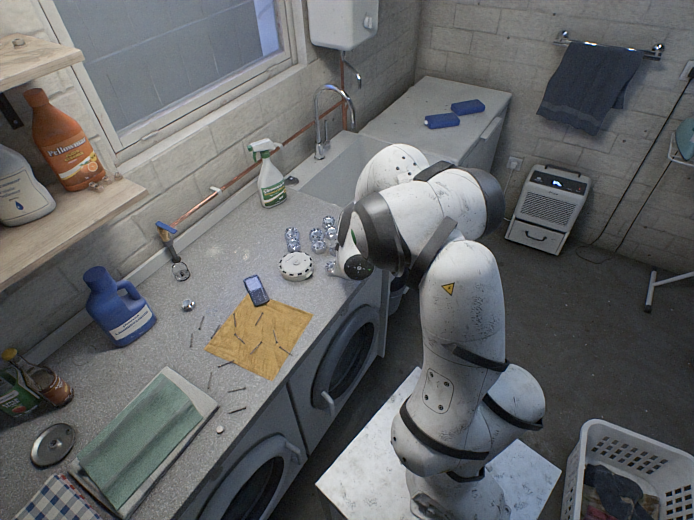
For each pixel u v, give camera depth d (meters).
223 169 1.462
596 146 2.199
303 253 1.337
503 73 2.231
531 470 0.873
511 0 1.995
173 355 1.128
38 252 0.813
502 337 0.519
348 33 1.460
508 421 0.578
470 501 0.753
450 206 0.514
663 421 1.803
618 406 1.860
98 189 0.941
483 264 0.474
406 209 0.510
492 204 0.527
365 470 0.890
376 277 1.578
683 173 2.046
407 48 2.305
